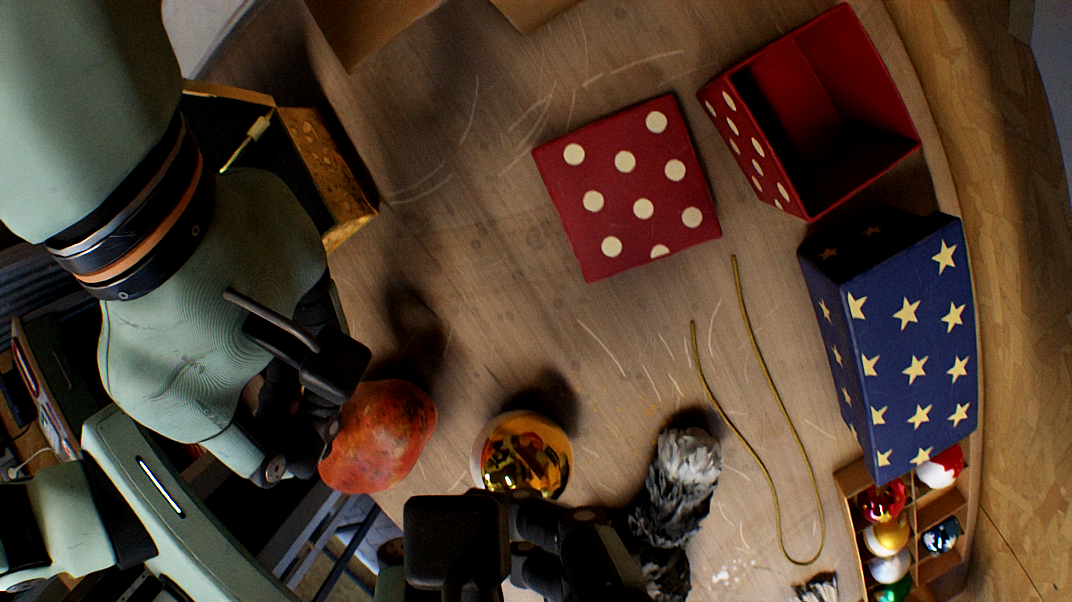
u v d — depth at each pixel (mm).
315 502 814
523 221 304
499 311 328
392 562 156
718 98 209
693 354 316
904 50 216
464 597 74
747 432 330
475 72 274
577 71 265
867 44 160
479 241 313
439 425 374
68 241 70
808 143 252
